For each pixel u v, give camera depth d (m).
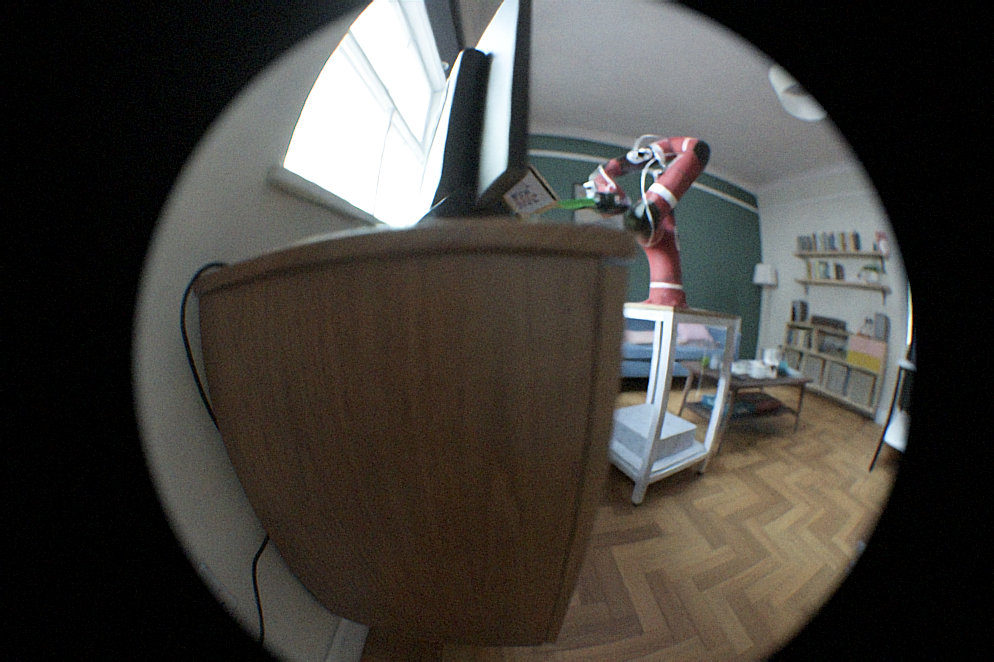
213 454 0.162
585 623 0.448
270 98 0.124
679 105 1.491
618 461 1.022
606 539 0.758
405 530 0.201
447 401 0.176
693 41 0.607
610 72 1.286
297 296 0.153
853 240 1.085
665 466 0.933
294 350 0.161
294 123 0.209
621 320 0.173
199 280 0.127
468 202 0.257
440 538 0.204
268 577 0.178
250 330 0.154
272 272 0.141
